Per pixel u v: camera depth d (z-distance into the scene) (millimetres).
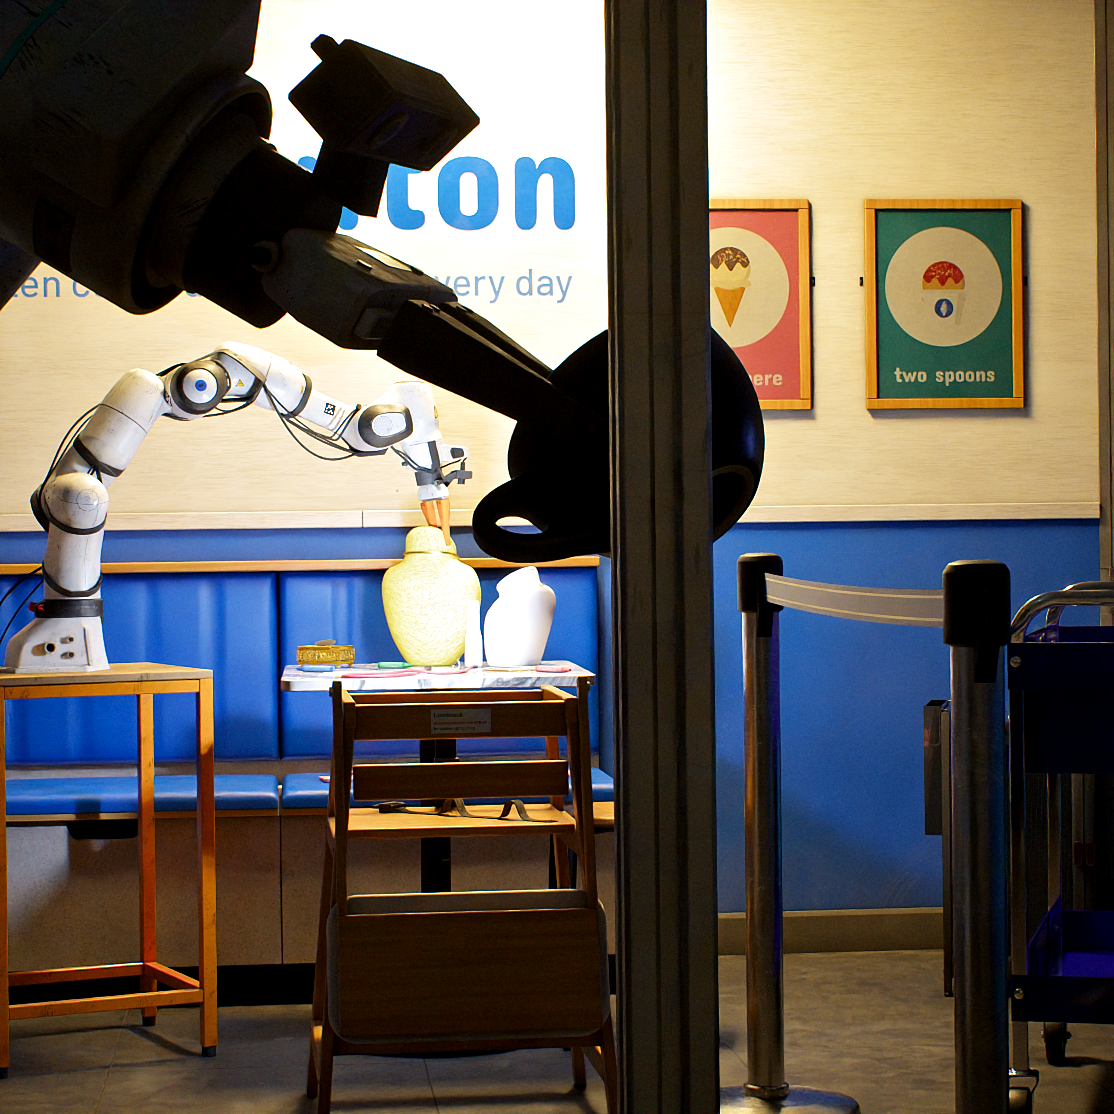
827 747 6398
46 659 5194
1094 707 4353
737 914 6369
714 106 6359
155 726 6149
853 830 6405
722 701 6370
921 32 6410
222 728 6164
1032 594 6447
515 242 6312
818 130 6386
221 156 957
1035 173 6441
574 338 6328
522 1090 4847
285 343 6258
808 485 6389
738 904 6378
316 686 5039
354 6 6269
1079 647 4332
